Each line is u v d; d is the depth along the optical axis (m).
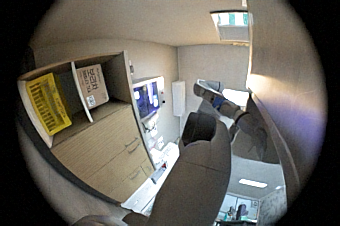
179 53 2.187
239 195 2.854
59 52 0.416
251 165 2.095
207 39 1.304
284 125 0.061
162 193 0.087
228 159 0.121
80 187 0.409
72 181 0.364
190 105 2.654
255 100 0.189
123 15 0.452
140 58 1.318
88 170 0.467
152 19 0.612
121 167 0.764
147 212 1.052
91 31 0.504
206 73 2.036
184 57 2.164
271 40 0.086
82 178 0.409
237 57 1.493
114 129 0.675
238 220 0.568
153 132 1.977
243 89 1.675
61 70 0.396
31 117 0.155
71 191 0.267
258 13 0.102
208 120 0.205
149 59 1.478
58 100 0.332
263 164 1.807
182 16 0.588
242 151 0.331
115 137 0.690
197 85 0.419
